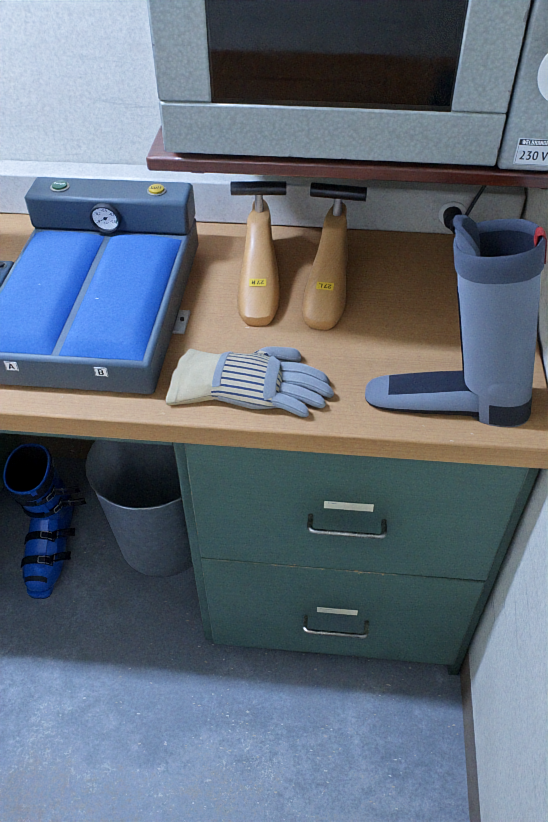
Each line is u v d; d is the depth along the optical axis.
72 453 2.242
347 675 1.784
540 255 0.931
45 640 1.853
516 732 1.260
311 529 1.307
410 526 1.328
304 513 1.332
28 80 1.416
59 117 1.465
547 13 0.833
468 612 1.524
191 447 1.230
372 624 1.600
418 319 1.320
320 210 1.488
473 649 1.653
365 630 1.576
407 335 1.291
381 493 1.267
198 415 1.166
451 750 1.662
